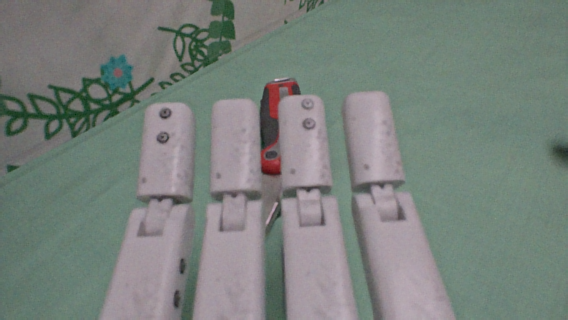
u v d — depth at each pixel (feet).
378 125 0.301
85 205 0.655
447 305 0.220
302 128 0.300
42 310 0.499
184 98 0.936
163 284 0.234
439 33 1.122
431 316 0.214
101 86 0.839
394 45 1.081
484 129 0.729
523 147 0.677
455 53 1.005
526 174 0.622
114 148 0.787
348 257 0.524
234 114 0.306
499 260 0.500
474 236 0.533
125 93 0.896
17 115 0.722
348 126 0.310
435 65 0.960
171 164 0.289
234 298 0.226
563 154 0.653
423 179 0.634
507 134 0.711
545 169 0.628
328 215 0.266
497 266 0.493
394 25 1.205
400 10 1.313
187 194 0.291
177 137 0.299
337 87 0.913
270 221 0.538
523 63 0.928
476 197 0.592
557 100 0.787
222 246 0.251
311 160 0.289
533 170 0.628
